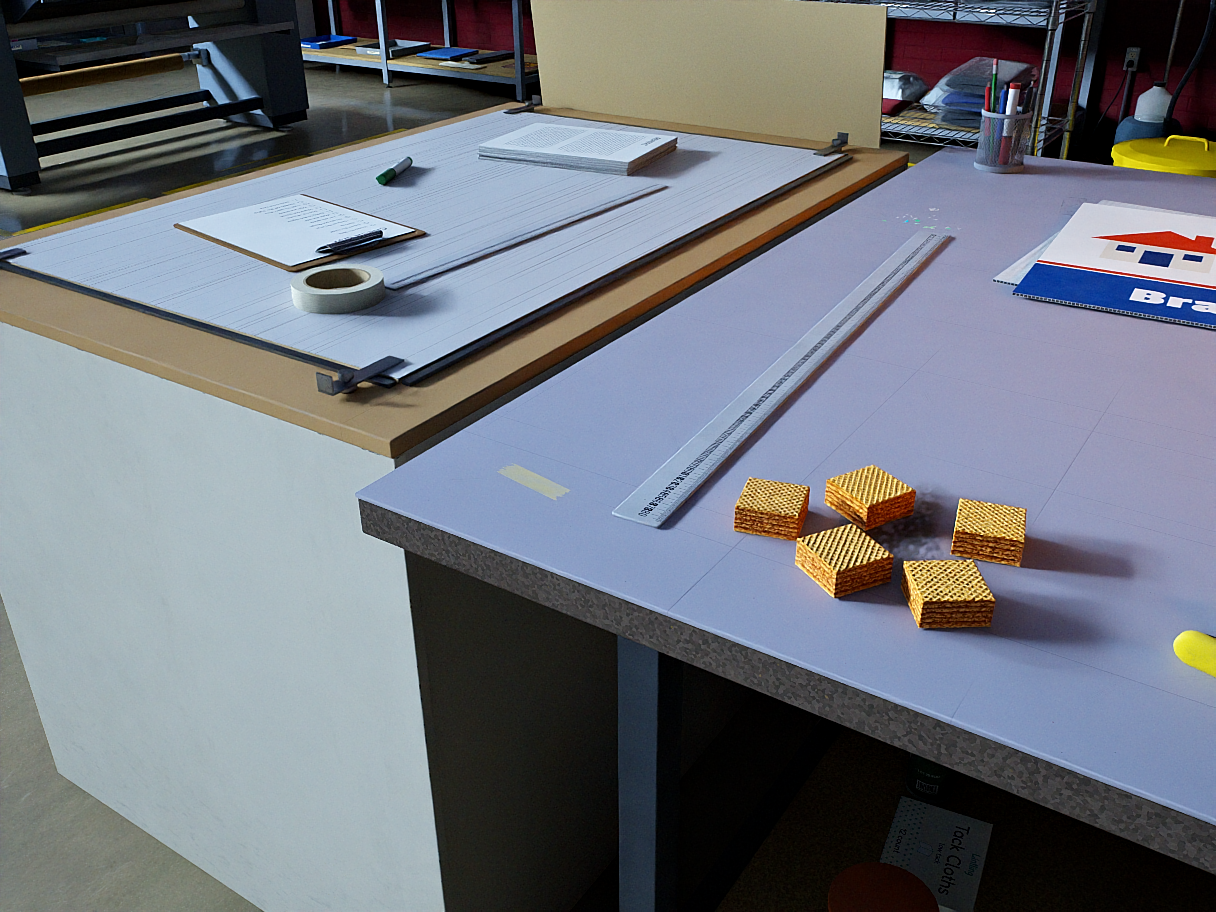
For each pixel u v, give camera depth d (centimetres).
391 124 657.2
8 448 153.5
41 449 148.0
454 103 710.8
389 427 108.8
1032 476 99.1
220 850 167.6
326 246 154.1
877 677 75.2
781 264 150.6
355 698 128.6
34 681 182.5
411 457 109.6
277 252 153.9
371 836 139.6
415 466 101.8
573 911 167.1
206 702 150.5
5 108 507.6
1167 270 144.5
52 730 186.8
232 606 136.1
